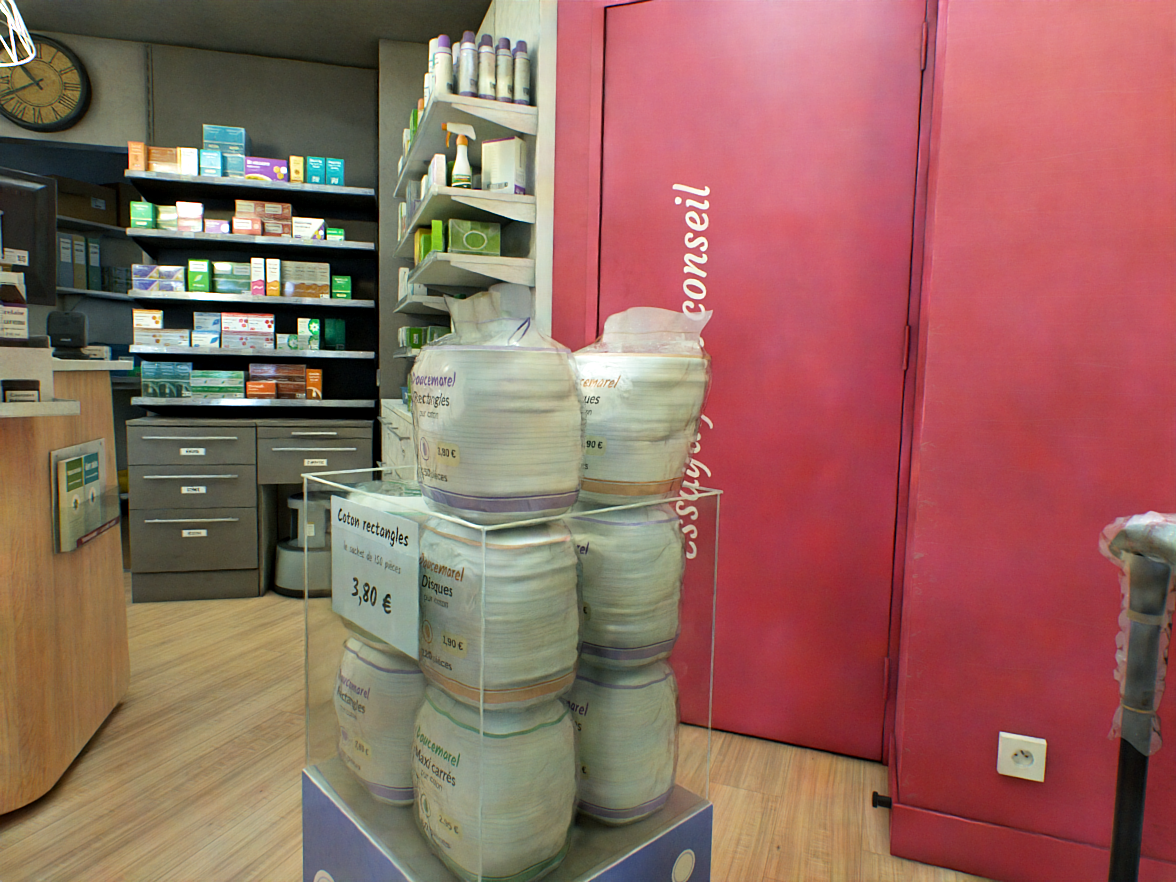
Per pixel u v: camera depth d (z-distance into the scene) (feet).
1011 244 4.675
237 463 10.294
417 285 8.959
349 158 11.553
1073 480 4.642
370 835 2.474
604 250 6.979
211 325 10.494
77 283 15.236
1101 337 4.535
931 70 5.861
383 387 10.927
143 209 10.057
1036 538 4.739
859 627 6.375
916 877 4.946
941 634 4.984
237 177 10.457
